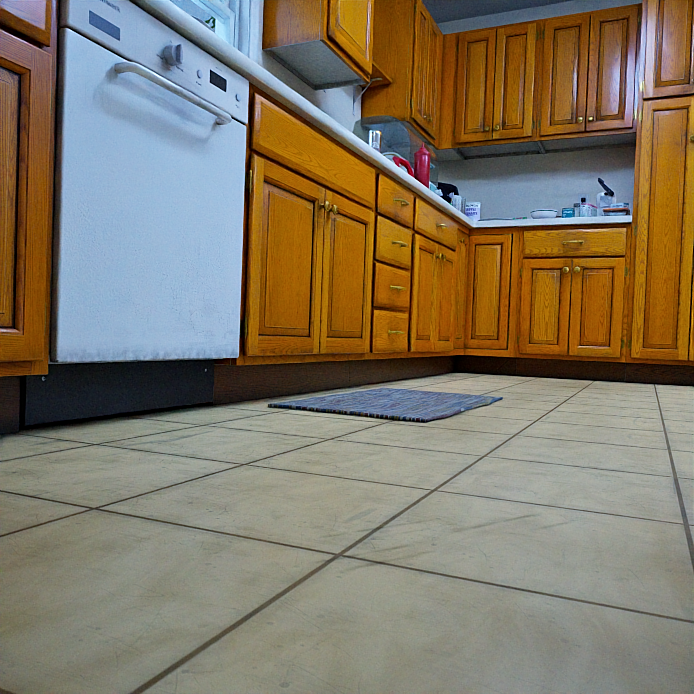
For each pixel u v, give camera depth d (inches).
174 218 58.84
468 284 156.58
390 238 107.08
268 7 114.69
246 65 66.54
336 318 89.88
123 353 53.82
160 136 56.71
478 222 154.12
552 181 171.57
